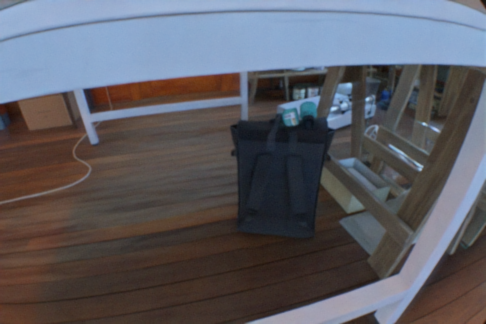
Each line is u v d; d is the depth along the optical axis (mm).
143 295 760
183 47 170
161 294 764
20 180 1343
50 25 133
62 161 1521
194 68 179
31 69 150
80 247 927
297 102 1991
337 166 989
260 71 2339
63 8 131
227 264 858
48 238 963
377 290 523
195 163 1447
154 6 144
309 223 890
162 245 936
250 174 857
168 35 163
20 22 127
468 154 363
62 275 814
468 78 521
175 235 979
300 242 930
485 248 827
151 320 691
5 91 151
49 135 1899
